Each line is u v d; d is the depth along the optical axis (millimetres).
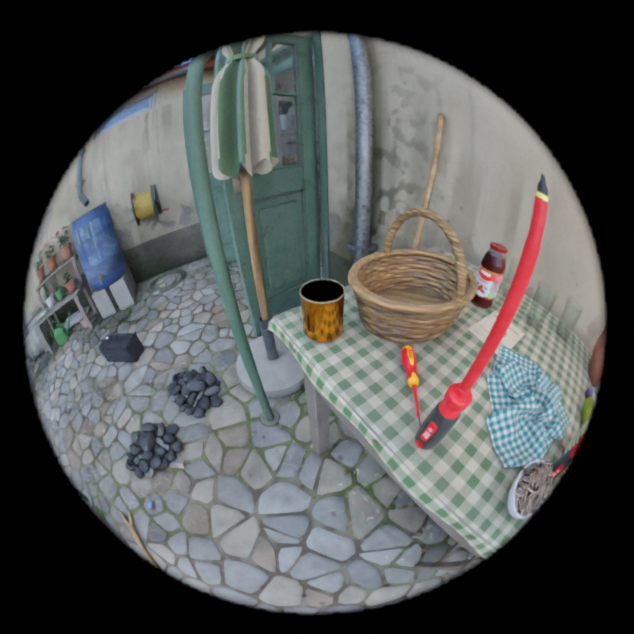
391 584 447
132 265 2203
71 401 1059
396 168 843
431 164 650
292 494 826
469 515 190
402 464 274
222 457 952
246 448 991
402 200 902
